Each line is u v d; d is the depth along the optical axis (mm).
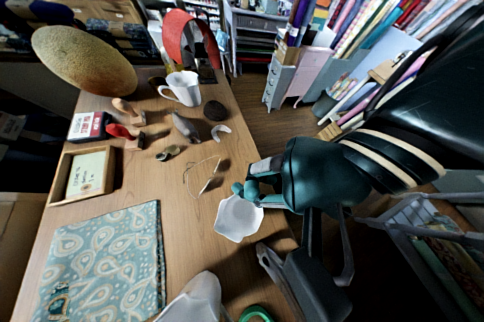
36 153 719
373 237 1150
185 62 1145
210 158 292
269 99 1530
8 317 162
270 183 169
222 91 413
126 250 189
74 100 493
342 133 1234
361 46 1321
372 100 80
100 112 272
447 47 58
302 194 79
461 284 823
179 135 304
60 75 228
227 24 1522
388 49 1232
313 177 77
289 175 82
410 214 1042
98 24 366
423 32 1029
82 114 262
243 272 207
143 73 379
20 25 315
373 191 1403
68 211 199
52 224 189
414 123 55
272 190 285
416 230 769
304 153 79
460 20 57
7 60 350
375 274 1007
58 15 321
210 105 309
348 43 1164
